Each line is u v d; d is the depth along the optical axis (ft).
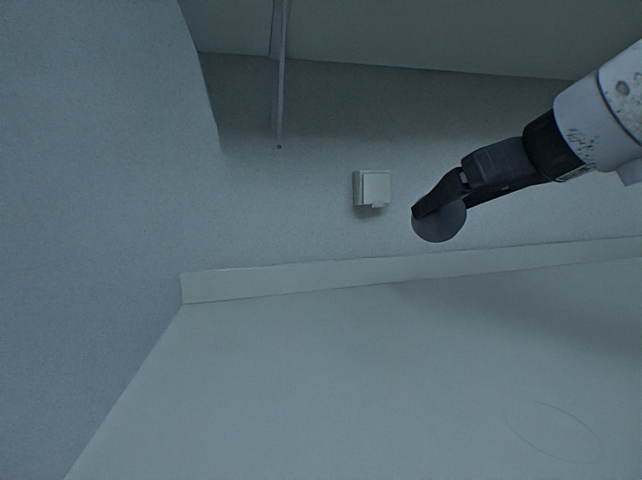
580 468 0.629
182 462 0.673
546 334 1.220
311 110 1.822
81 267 1.655
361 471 0.637
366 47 1.638
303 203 1.896
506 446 0.689
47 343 1.671
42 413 1.718
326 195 1.923
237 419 0.800
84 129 1.564
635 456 0.653
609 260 2.451
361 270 1.939
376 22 1.405
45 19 1.460
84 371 1.738
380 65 1.870
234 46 1.584
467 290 1.804
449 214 1.090
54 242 1.607
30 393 1.688
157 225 1.715
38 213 1.571
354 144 1.917
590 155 0.666
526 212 2.320
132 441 0.737
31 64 1.473
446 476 0.620
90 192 1.612
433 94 1.994
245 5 1.253
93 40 1.517
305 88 1.795
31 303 1.624
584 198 2.437
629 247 2.487
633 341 1.143
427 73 1.962
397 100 1.941
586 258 2.391
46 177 1.556
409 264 2.016
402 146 1.997
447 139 2.067
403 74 1.925
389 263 1.979
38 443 1.737
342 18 1.365
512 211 2.287
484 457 0.662
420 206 1.095
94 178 1.607
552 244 2.286
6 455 1.706
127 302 1.738
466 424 0.758
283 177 1.842
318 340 1.229
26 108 1.494
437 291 1.803
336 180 1.924
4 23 1.426
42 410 1.716
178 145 1.679
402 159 2.011
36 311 1.635
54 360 1.692
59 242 1.613
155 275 1.752
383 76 1.896
